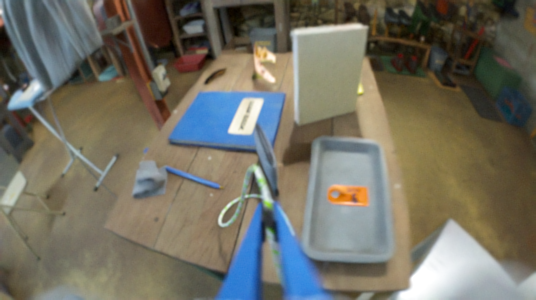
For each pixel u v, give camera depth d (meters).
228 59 0.777
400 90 1.831
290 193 0.379
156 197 0.394
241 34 2.616
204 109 0.545
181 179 0.420
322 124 0.490
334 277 0.273
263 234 0.111
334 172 0.394
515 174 1.014
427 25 1.647
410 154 1.322
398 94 1.789
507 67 1.372
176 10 2.511
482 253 0.348
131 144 1.661
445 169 1.195
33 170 1.583
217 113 0.528
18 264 0.810
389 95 1.786
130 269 0.954
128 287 0.879
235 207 0.370
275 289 0.882
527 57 1.093
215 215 0.361
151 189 0.389
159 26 2.230
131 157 1.554
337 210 0.342
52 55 0.449
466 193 1.042
